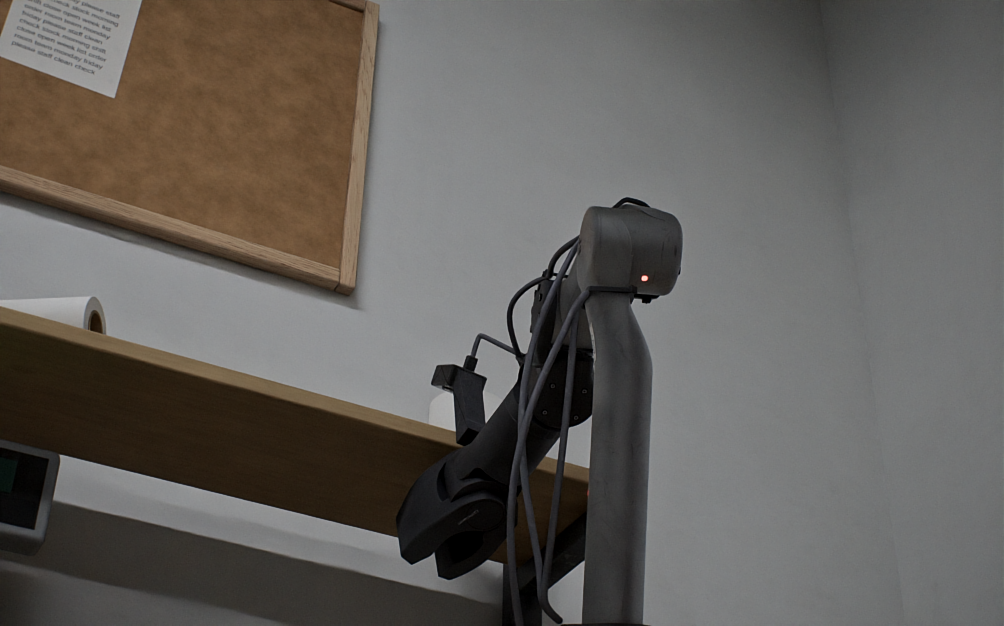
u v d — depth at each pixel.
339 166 2.096
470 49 2.354
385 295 2.039
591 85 2.437
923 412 2.248
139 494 1.737
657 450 2.113
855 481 2.253
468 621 1.844
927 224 2.364
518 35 2.420
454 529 1.574
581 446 2.057
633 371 1.232
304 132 2.099
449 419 1.761
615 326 1.242
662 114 2.479
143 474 1.697
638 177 2.377
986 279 2.205
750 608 2.046
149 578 1.692
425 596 1.835
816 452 2.248
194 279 1.917
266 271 1.972
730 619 2.022
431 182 2.178
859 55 2.669
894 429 2.298
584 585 1.198
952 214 2.316
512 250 2.182
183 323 1.877
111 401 1.580
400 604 1.815
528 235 2.210
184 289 1.903
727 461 2.161
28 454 1.523
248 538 1.770
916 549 2.179
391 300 2.039
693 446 2.147
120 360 1.520
